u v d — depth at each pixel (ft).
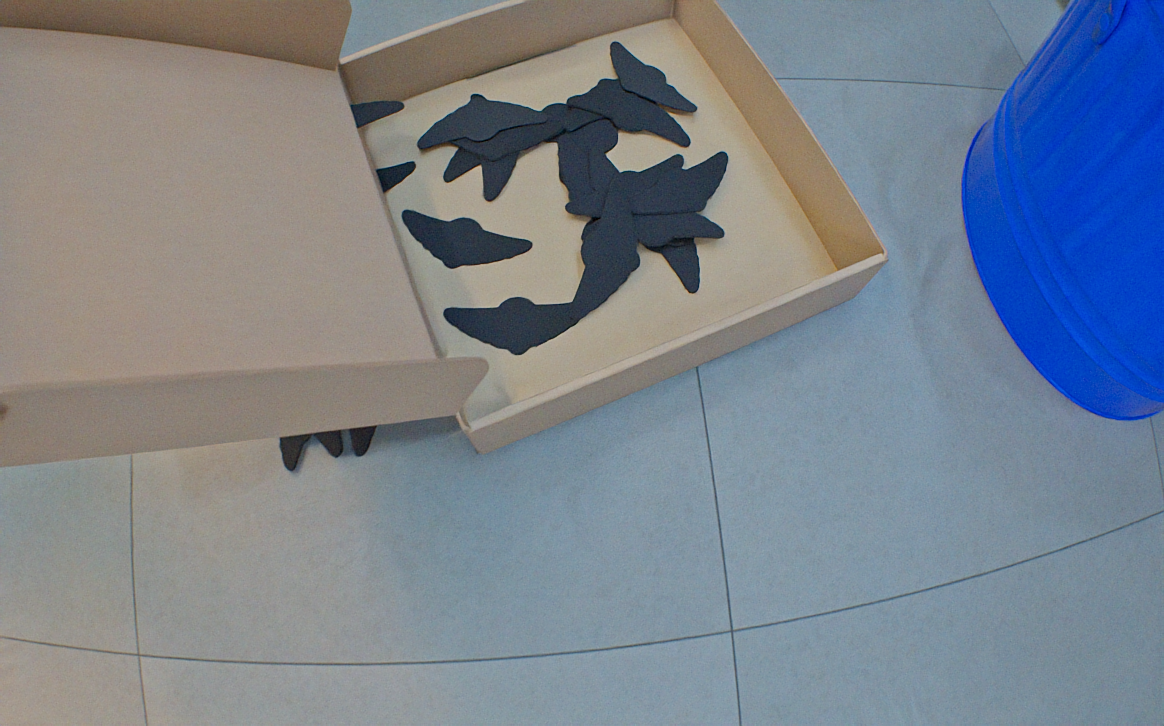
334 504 1.586
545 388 1.641
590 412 1.637
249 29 1.383
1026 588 1.460
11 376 0.798
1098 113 1.080
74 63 1.090
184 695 1.443
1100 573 1.451
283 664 1.473
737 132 1.849
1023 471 1.551
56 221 0.949
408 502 1.585
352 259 1.384
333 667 1.472
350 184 1.484
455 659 1.477
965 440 1.584
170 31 1.268
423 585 1.528
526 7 1.737
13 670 1.440
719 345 1.549
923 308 1.691
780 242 1.745
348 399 1.065
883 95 1.900
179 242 1.115
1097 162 1.129
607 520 1.562
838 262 1.700
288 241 1.291
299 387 0.945
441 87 1.911
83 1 1.062
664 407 1.635
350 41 2.003
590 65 1.925
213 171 1.237
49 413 0.685
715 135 1.845
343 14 1.477
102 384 0.694
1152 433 1.557
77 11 1.075
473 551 1.549
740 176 1.805
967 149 1.842
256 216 1.264
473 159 1.818
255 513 1.582
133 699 1.435
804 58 1.941
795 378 1.646
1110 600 1.425
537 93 1.895
